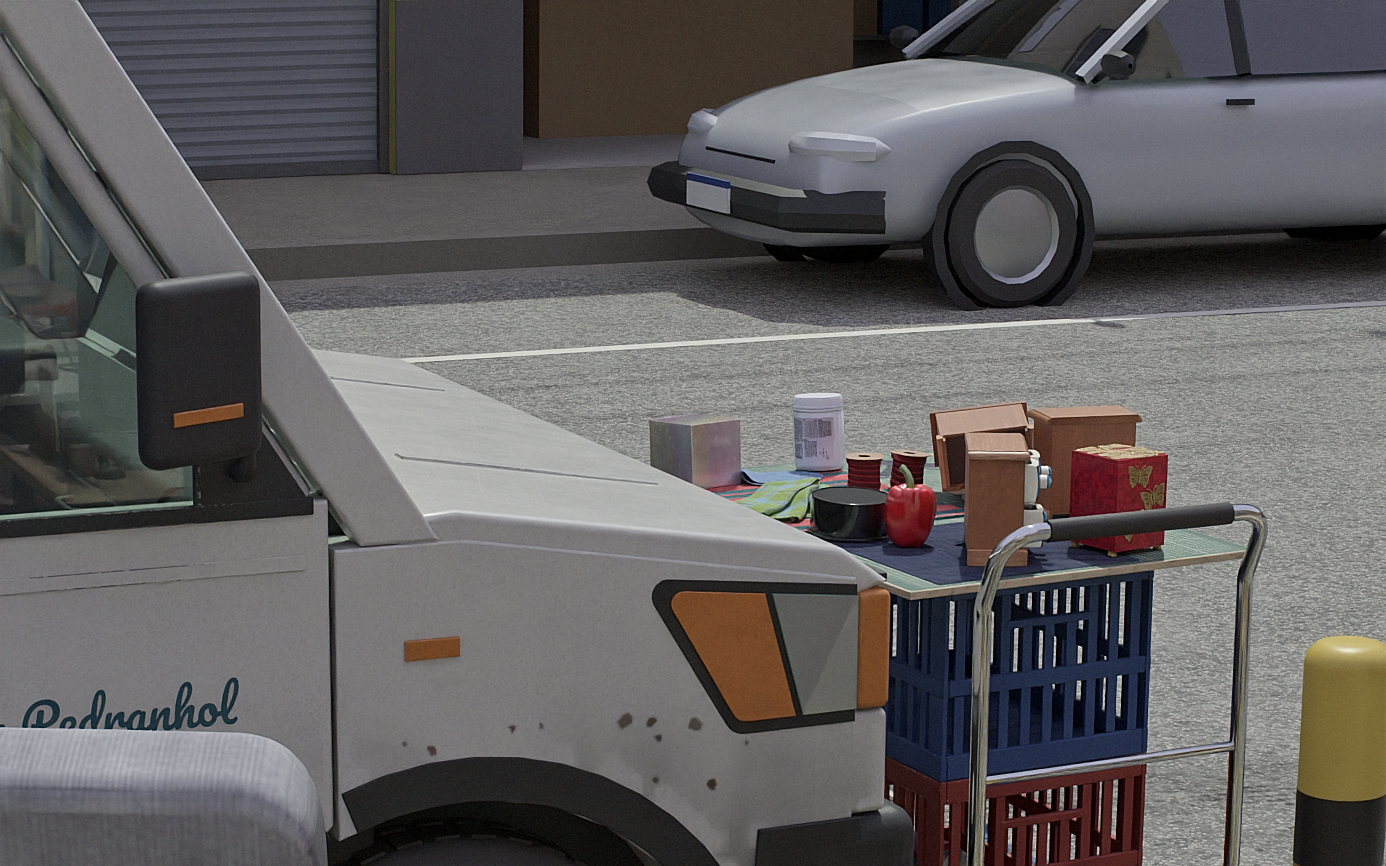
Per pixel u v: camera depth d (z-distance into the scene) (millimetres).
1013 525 4634
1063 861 4794
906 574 4590
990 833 5240
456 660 3902
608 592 3970
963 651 4657
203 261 3694
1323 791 3807
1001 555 4397
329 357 5403
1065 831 4787
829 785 4142
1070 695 4752
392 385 5127
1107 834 4822
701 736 4055
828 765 4136
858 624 4121
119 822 2665
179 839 2673
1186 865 5923
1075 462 4747
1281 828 6146
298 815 2682
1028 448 5026
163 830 2669
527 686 3946
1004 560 4401
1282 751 6683
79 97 3604
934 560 4677
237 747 2715
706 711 4052
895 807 4215
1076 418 4903
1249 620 4639
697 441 5148
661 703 4024
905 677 4743
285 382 3758
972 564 4639
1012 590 4675
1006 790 4725
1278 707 7033
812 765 4127
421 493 3978
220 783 2668
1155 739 6781
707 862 4081
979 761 4479
